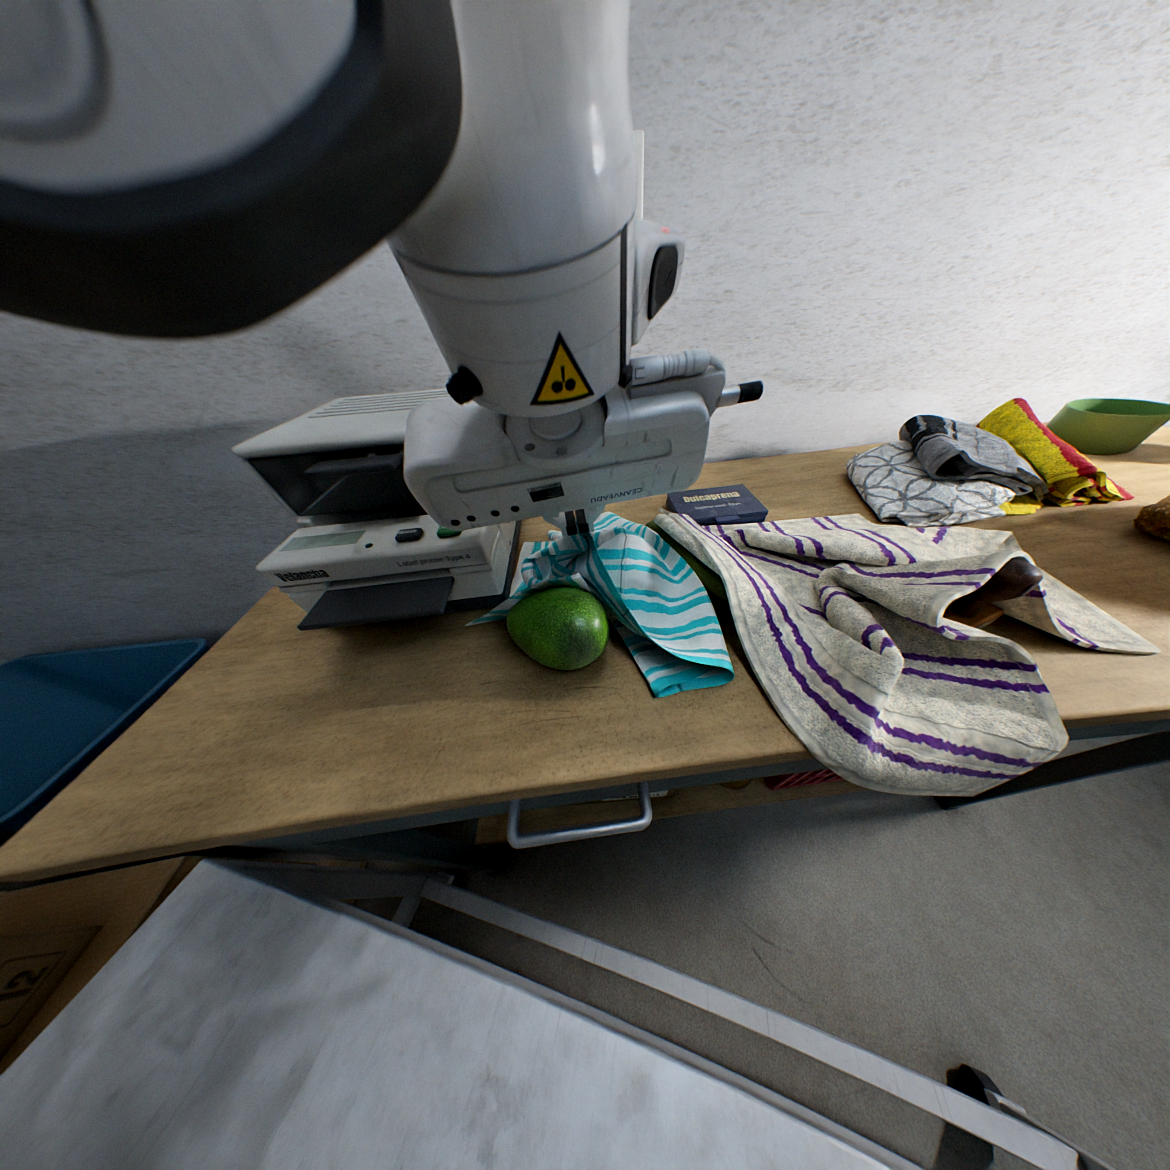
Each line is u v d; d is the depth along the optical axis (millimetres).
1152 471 423
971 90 324
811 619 266
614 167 87
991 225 391
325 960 290
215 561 608
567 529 270
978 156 353
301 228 57
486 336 106
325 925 306
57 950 456
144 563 597
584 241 90
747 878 786
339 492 340
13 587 608
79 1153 242
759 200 354
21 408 425
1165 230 418
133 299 56
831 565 332
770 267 392
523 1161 220
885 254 397
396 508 436
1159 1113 574
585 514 269
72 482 491
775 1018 523
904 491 390
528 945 734
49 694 745
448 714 246
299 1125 237
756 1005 534
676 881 791
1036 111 339
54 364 398
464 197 78
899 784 215
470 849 675
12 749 701
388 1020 264
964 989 658
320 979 283
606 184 87
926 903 741
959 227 389
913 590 233
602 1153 220
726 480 497
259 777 224
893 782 214
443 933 759
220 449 475
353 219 62
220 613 702
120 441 458
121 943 478
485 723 239
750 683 247
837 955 694
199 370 410
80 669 746
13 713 705
